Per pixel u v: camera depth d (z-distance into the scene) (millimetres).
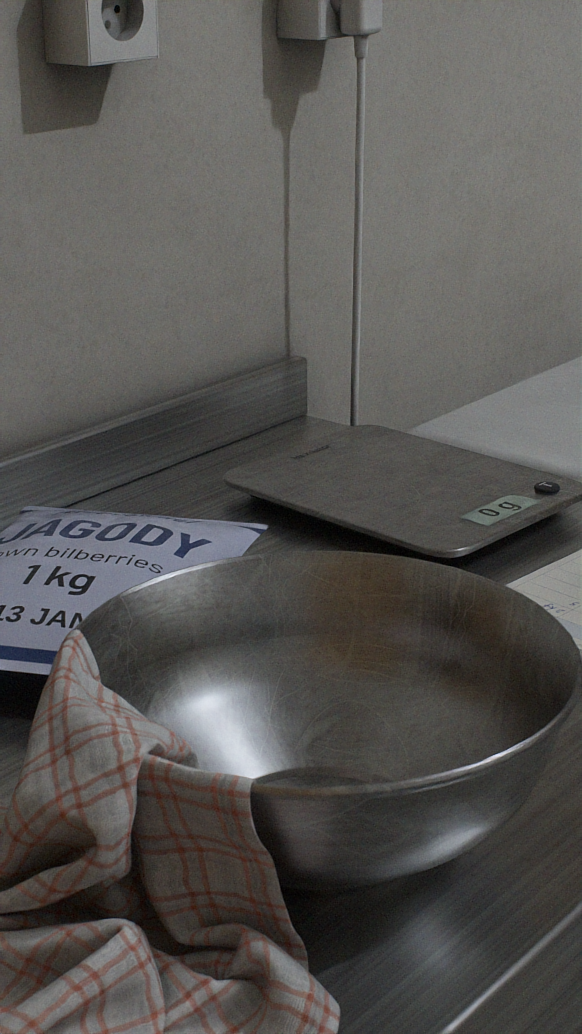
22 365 1084
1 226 1041
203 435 1221
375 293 1387
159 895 627
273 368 1273
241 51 1181
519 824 736
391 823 605
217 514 1109
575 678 672
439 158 1416
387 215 1374
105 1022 571
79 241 1098
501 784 626
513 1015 643
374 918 669
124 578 888
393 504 1075
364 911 674
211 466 1202
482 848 718
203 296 1212
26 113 1035
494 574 1007
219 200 1201
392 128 1350
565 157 1588
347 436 1210
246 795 588
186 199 1172
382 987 627
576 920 672
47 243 1076
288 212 1268
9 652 842
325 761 777
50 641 843
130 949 577
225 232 1215
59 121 1059
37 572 894
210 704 781
